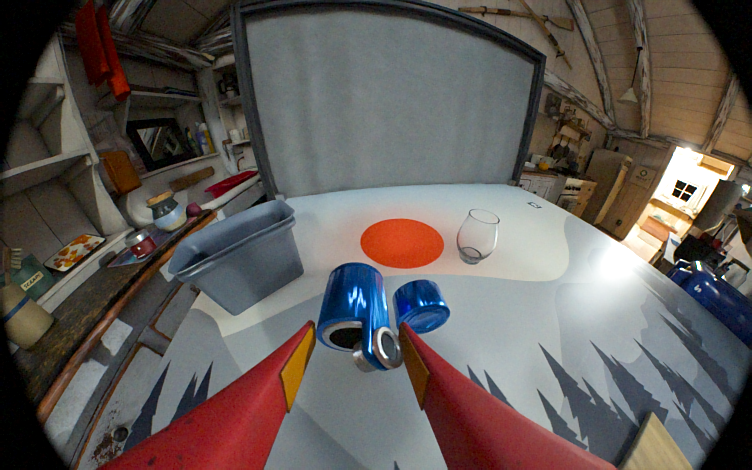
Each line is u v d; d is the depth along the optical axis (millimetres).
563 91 1129
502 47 469
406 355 77
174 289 341
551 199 1513
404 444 113
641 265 271
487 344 201
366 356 71
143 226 442
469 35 436
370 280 116
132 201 379
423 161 760
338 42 407
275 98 468
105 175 265
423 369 55
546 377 144
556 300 243
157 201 308
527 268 322
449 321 239
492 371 169
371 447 111
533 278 296
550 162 1475
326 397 153
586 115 1422
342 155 674
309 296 280
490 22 806
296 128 563
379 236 438
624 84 822
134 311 199
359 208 584
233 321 221
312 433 118
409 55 476
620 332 153
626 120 1187
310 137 593
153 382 103
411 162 749
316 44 396
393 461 100
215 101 803
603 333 164
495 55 493
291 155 610
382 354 68
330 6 311
